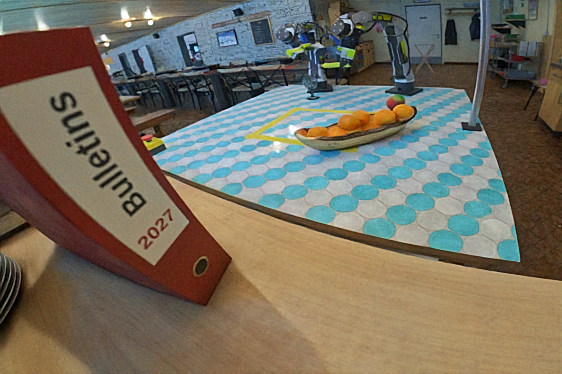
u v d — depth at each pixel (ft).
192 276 0.546
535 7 7.847
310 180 1.697
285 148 2.264
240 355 0.389
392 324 0.433
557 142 4.544
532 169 3.908
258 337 0.447
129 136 0.444
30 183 0.249
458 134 1.985
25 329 0.371
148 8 12.024
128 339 0.418
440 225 1.055
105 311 0.512
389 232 1.093
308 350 0.394
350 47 2.626
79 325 0.439
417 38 17.981
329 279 0.634
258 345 0.420
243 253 0.794
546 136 4.947
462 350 0.300
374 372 0.302
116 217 0.381
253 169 1.958
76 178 0.322
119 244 0.370
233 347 0.415
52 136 0.291
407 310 0.466
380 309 0.490
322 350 0.389
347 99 3.574
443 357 0.298
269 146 2.353
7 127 0.228
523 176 3.797
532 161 4.156
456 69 15.241
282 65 8.305
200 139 2.777
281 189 1.636
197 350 0.402
